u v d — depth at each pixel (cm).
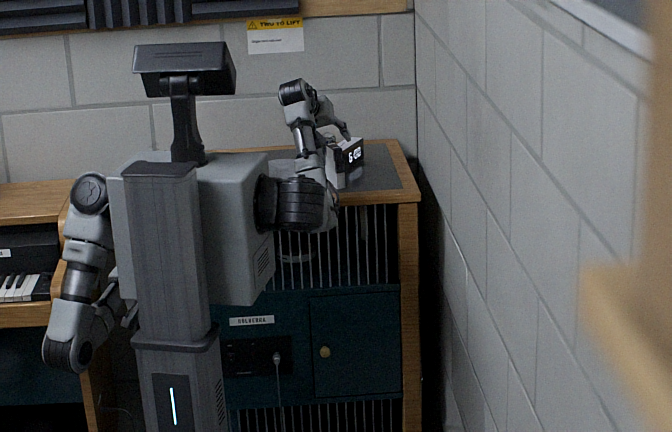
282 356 291.2
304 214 221.5
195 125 224.2
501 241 210.8
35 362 303.2
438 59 275.8
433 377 326.0
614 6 123.8
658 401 32.8
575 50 149.3
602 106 138.3
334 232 324.1
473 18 223.0
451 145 265.1
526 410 196.1
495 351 223.9
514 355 204.7
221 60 216.4
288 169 294.8
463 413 271.4
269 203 222.5
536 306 184.0
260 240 227.9
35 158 321.0
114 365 345.9
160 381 219.8
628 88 127.5
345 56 317.7
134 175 206.8
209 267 222.3
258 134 323.7
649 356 34.1
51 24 303.0
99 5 304.2
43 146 320.0
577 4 136.2
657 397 32.9
